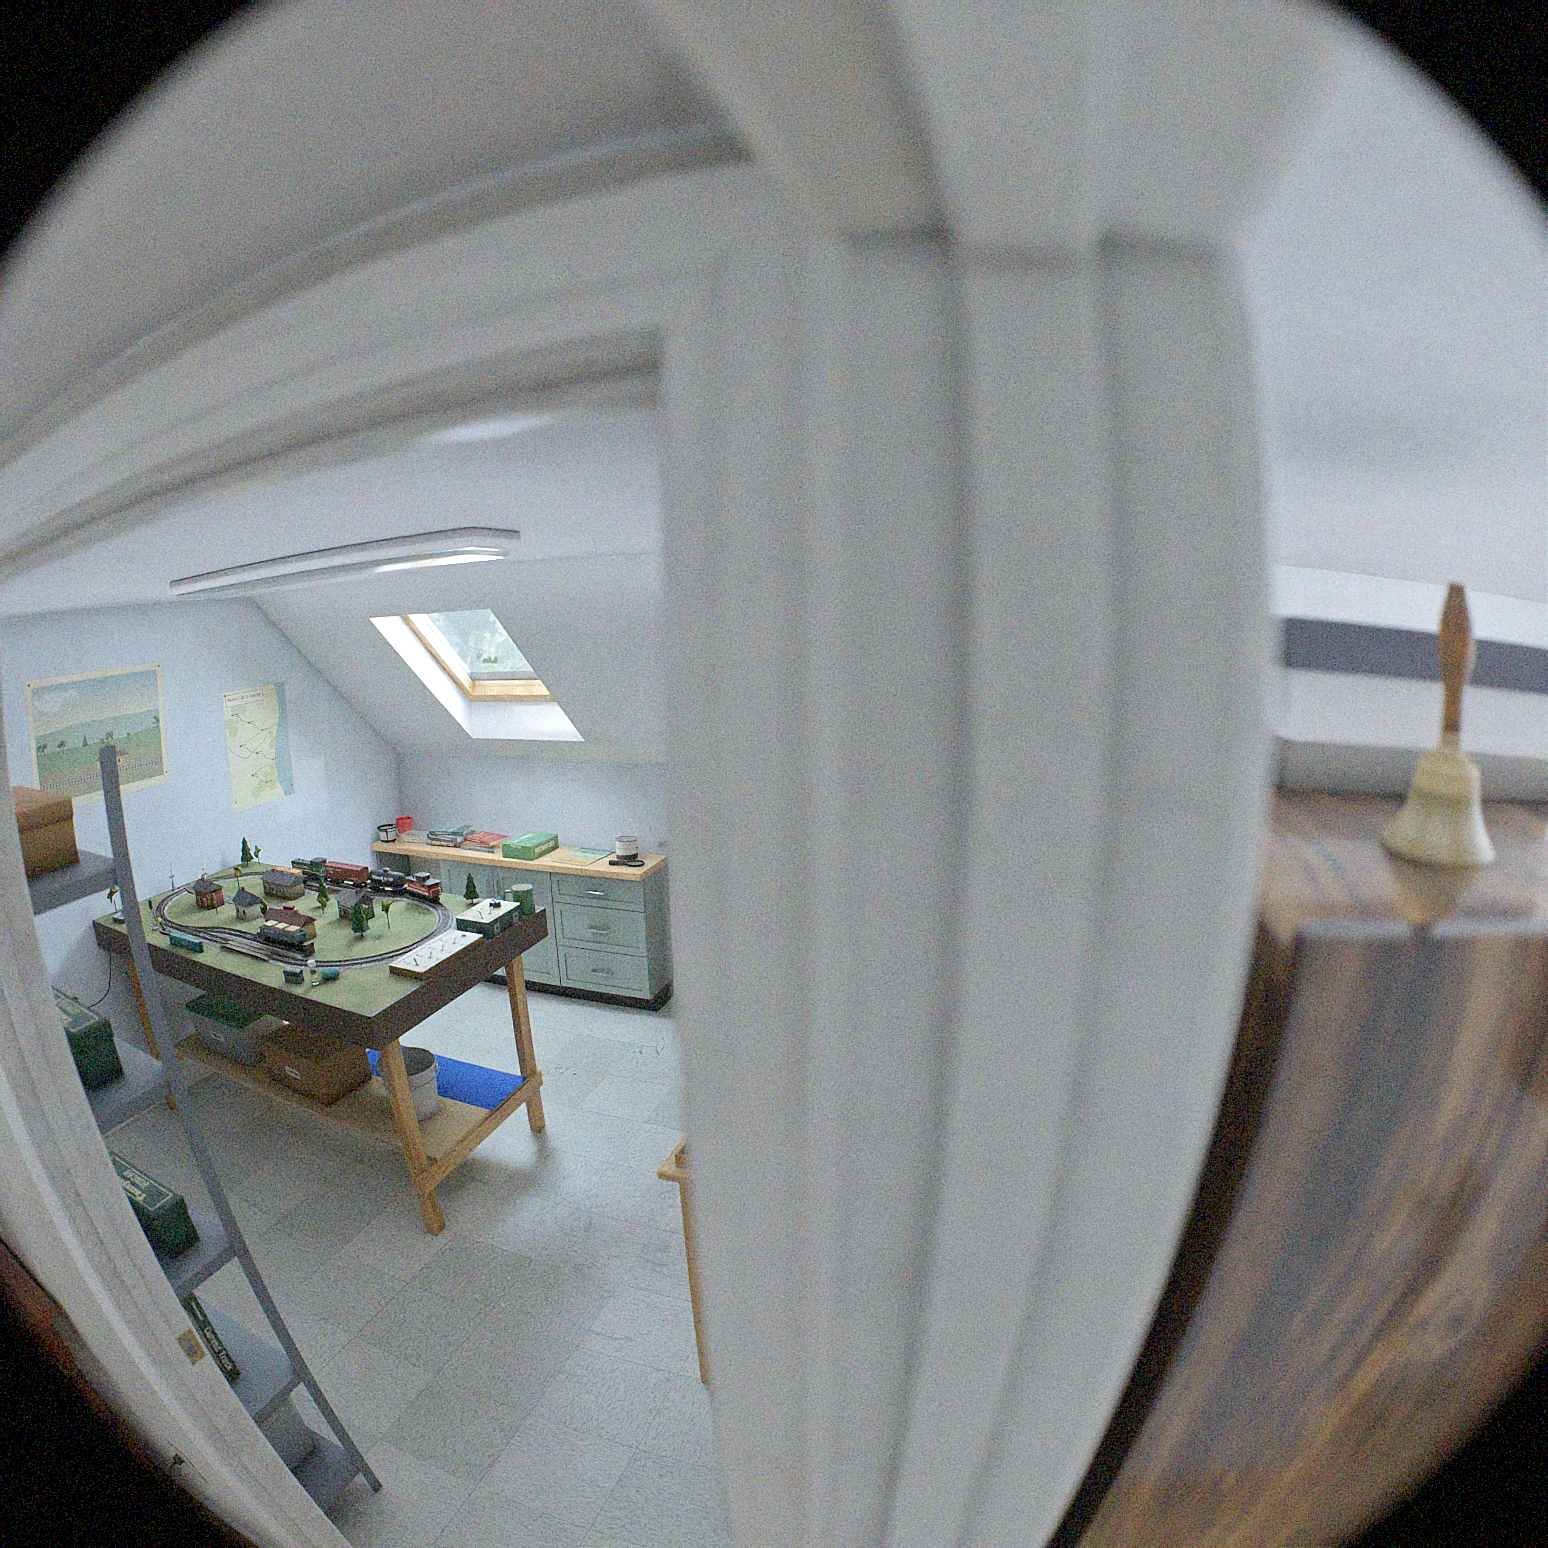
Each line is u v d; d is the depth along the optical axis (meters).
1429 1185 0.265
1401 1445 0.285
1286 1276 0.290
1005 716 0.197
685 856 0.303
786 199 0.244
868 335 0.198
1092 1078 0.218
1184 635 0.193
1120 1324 0.231
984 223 0.156
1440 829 0.384
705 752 0.293
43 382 0.348
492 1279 2.223
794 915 0.290
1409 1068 0.263
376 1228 2.374
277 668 3.653
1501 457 0.573
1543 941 0.237
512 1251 2.374
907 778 0.217
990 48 0.088
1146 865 0.205
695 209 0.252
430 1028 3.891
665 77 0.222
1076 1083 0.220
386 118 0.215
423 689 3.954
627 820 4.327
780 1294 0.327
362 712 4.282
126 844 1.004
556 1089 3.431
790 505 0.265
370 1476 1.293
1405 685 0.543
